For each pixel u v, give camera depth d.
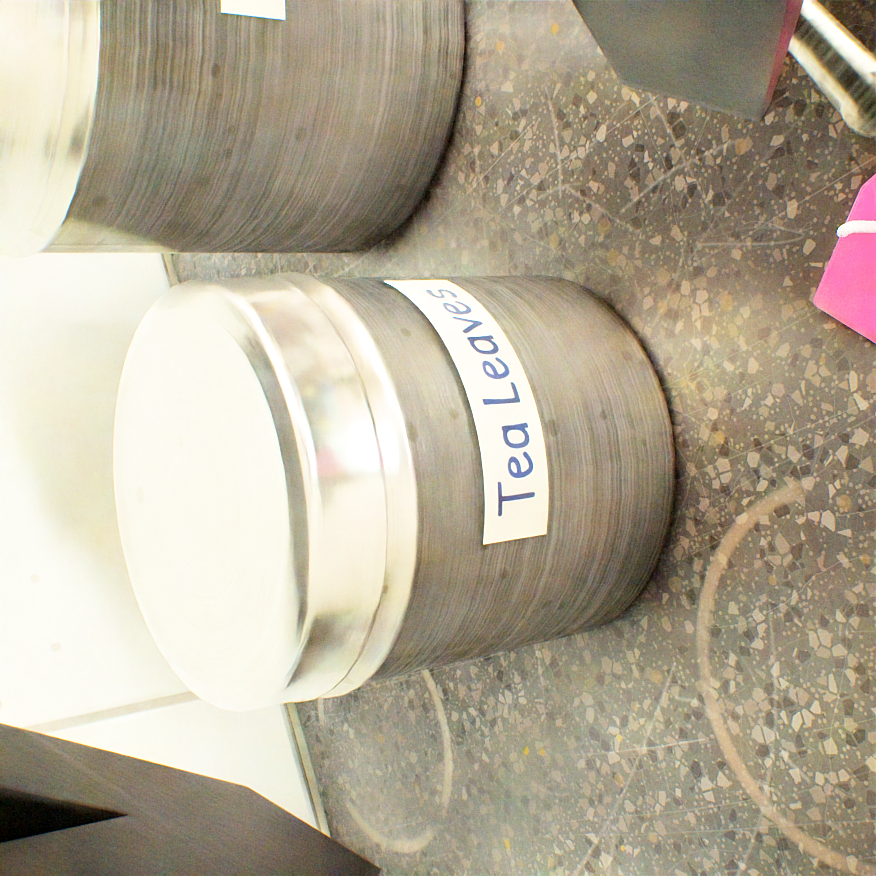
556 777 0.349
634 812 0.326
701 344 0.297
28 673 0.419
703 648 0.304
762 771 0.293
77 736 0.419
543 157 0.334
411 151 0.356
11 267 0.474
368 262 0.400
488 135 0.350
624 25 0.085
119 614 0.443
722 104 0.086
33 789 0.060
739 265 0.286
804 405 0.275
